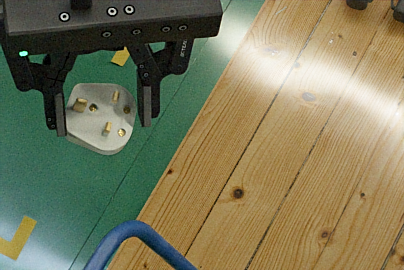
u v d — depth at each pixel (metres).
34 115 1.001
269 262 0.952
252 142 0.989
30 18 0.633
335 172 0.978
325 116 0.996
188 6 0.648
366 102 1.000
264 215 0.966
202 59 1.018
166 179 0.978
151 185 0.978
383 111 0.997
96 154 0.988
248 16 1.032
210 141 0.989
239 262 0.952
